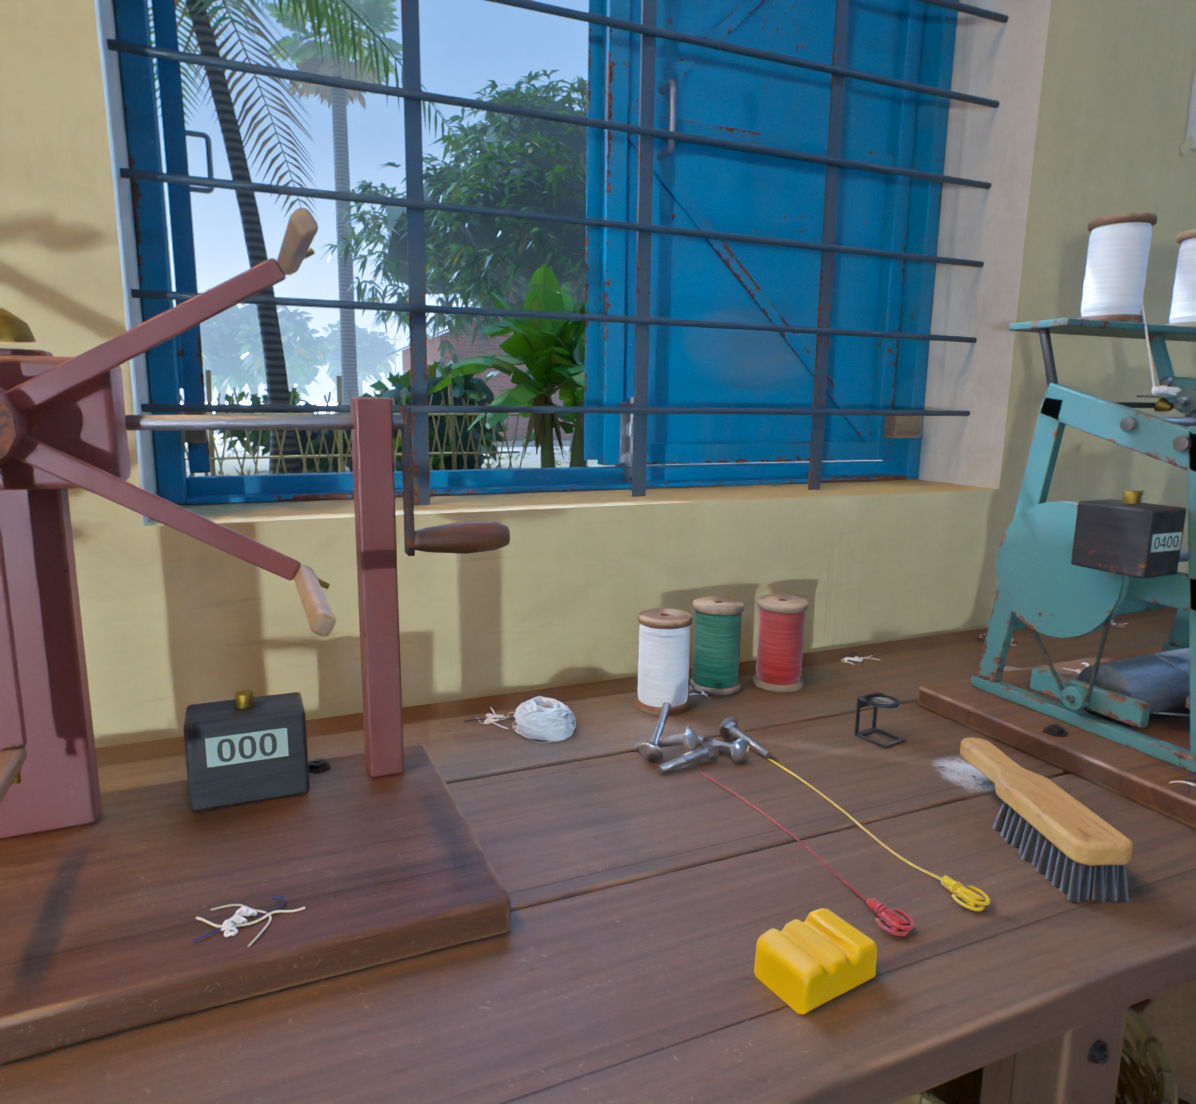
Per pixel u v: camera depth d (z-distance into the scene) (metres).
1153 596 0.755
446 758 0.801
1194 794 0.691
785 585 1.152
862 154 1.332
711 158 1.241
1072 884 0.578
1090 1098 0.554
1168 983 0.533
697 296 1.272
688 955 0.518
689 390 1.295
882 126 1.353
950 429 1.369
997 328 1.272
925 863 0.625
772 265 1.316
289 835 0.606
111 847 0.587
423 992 0.482
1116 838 0.577
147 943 0.484
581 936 0.535
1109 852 0.568
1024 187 1.214
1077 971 0.507
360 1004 0.472
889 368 1.419
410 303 0.961
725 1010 0.471
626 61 1.142
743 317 1.311
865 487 1.288
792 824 0.683
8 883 0.543
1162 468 1.439
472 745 0.833
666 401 1.282
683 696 0.926
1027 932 0.544
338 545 0.898
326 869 0.563
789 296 1.338
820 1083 0.421
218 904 0.522
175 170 0.977
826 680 1.041
